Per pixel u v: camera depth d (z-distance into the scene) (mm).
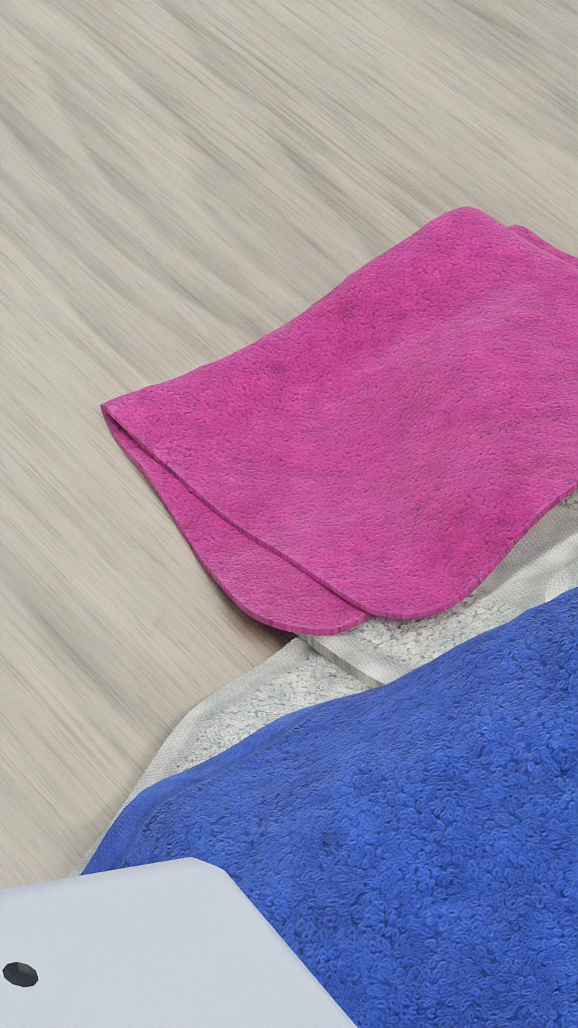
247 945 492
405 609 716
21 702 714
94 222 870
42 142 904
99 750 701
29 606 741
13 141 904
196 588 746
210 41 949
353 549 739
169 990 475
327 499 762
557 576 692
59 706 713
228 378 797
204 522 762
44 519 766
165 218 872
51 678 720
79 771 696
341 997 606
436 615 718
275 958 491
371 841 621
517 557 723
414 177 888
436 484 744
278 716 689
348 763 640
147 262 855
